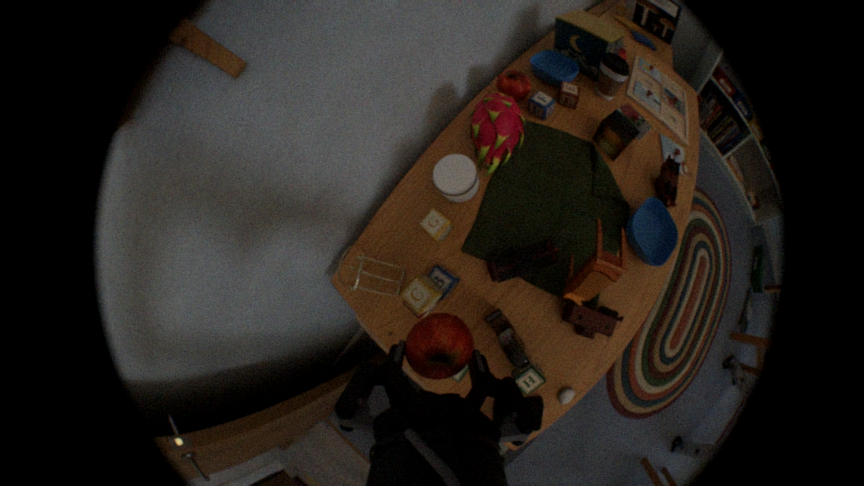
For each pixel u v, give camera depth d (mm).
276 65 124
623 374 593
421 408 109
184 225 128
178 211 113
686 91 194
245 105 129
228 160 151
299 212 296
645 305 246
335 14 120
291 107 179
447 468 54
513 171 342
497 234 338
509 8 247
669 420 392
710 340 388
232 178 168
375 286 391
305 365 635
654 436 405
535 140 336
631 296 258
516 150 344
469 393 131
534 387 254
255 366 385
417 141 407
